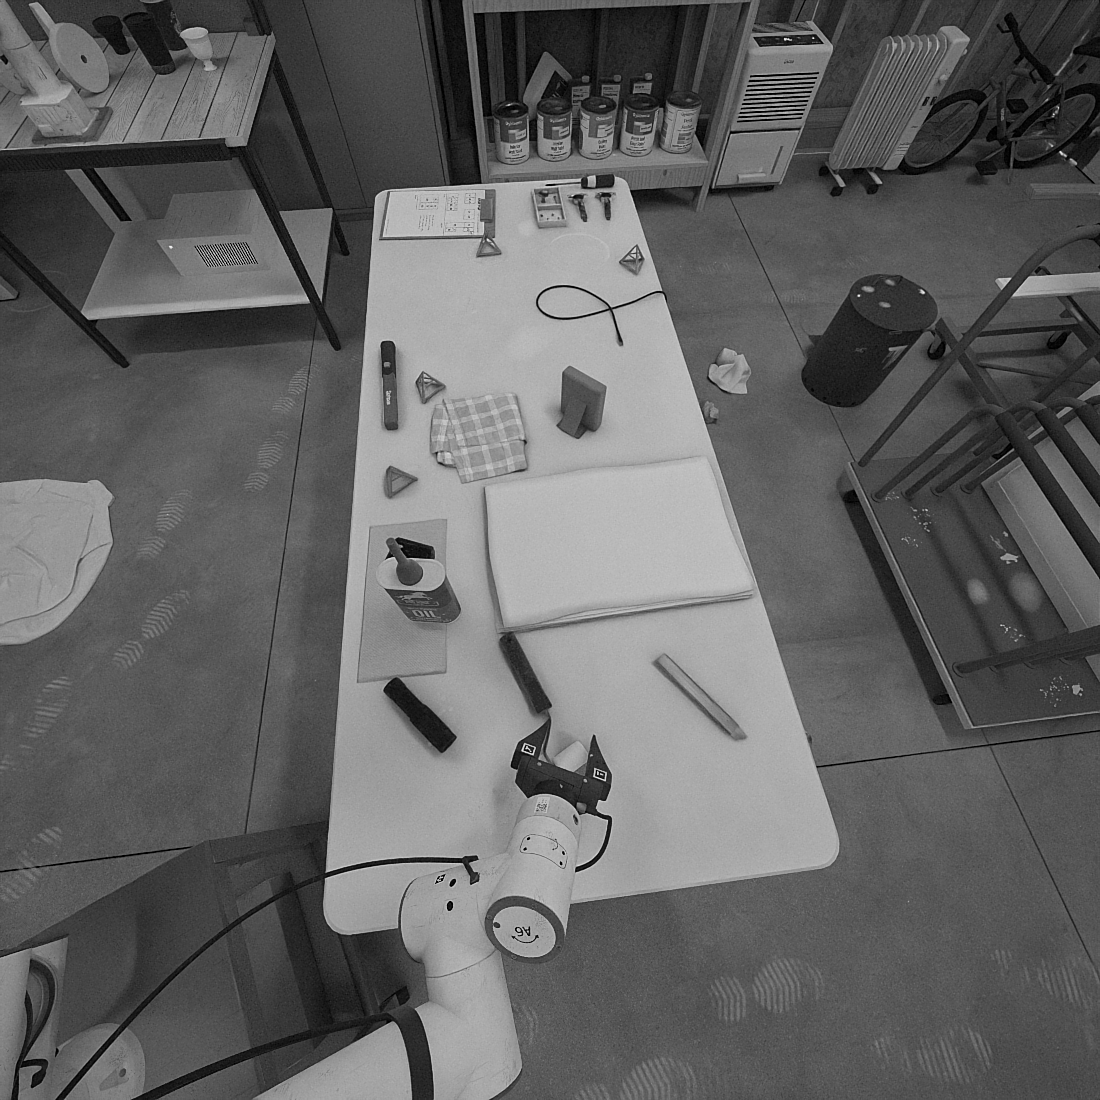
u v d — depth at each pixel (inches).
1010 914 50.71
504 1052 18.37
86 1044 26.10
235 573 67.05
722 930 49.98
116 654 62.06
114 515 70.95
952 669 56.36
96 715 58.81
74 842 53.04
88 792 55.18
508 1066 18.24
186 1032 27.55
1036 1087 44.99
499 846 28.19
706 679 32.44
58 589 65.15
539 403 42.86
